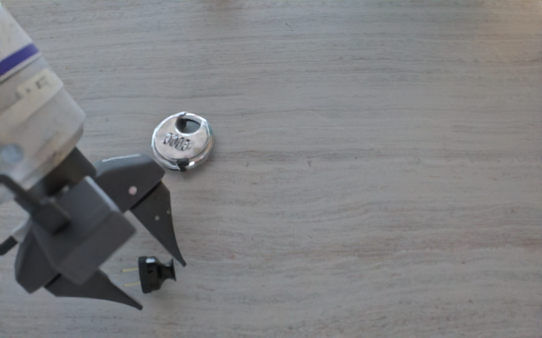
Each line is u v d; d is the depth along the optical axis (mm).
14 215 356
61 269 165
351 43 452
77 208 183
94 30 476
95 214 177
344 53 444
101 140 395
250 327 307
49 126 199
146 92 423
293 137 391
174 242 306
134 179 261
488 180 364
